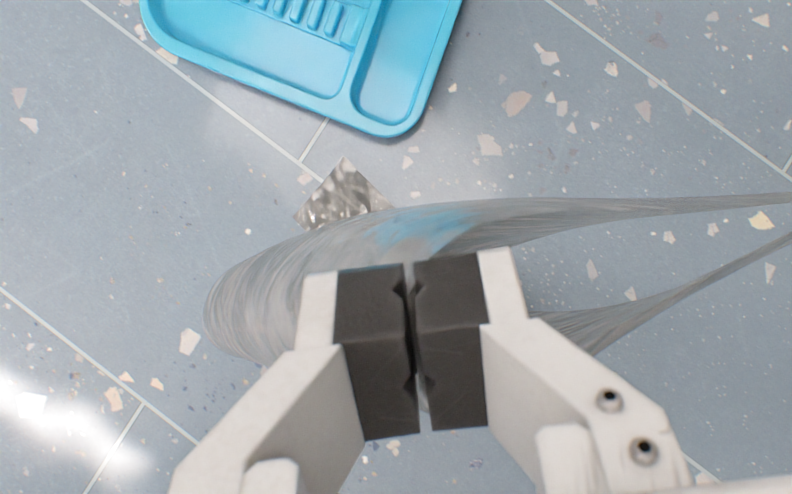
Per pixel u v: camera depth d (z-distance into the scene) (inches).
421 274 3.76
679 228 19.41
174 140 19.76
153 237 19.66
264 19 19.69
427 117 19.66
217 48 19.69
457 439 19.29
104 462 19.44
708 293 19.33
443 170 19.59
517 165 19.56
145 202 19.71
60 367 19.57
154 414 19.47
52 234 19.72
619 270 19.40
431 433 19.31
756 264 19.33
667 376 19.26
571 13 19.70
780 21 19.58
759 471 19.11
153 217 19.69
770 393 19.19
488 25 19.73
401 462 19.30
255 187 19.67
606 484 2.52
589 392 2.88
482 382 3.58
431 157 19.61
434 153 19.61
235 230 19.63
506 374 3.29
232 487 2.73
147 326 19.57
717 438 19.17
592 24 19.68
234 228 19.63
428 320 3.45
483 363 3.48
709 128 19.50
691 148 19.49
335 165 19.65
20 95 19.89
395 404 3.65
